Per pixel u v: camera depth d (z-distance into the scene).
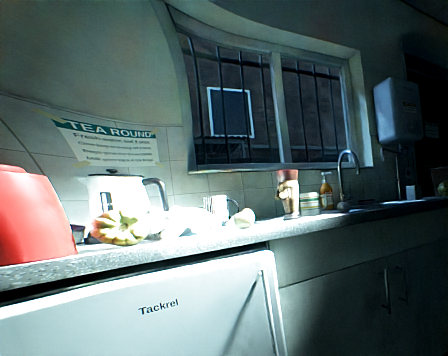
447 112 2.524
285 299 0.750
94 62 0.966
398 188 1.817
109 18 0.998
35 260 0.488
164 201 0.868
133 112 0.995
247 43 1.364
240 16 1.222
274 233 0.699
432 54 2.091
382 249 0.967
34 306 0.456
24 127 0.894
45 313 0.458
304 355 0.785
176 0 1.171
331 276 0.839
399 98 1.557
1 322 0.448
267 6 1.297
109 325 0.486
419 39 1.997
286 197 0.875
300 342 0.777
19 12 0.932
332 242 0.840
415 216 1.071
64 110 0.921
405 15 1.903
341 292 0.862
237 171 1.210
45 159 0.900
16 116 0.893
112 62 0.983
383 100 1.604
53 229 0.498
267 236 0.689
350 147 1.793
